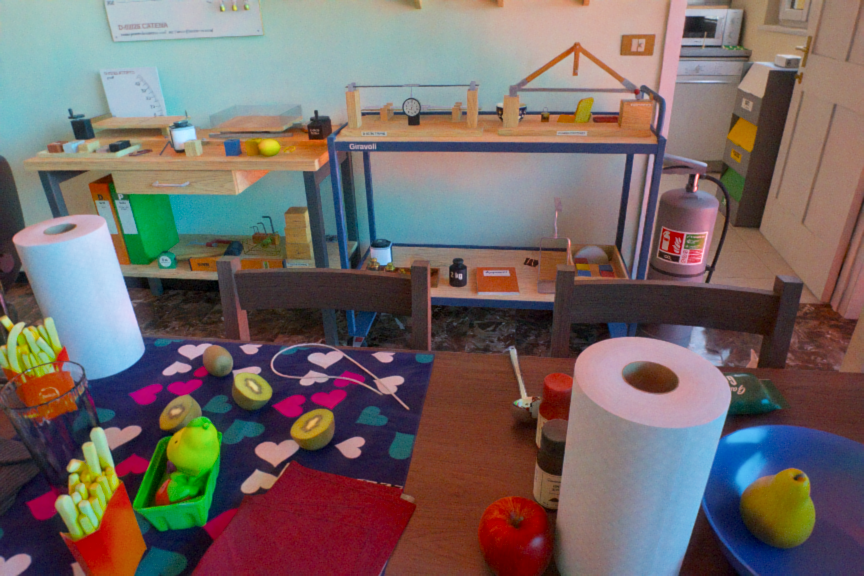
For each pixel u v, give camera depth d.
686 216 1.942
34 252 0.760
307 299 1.015
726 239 3.155
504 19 2.024
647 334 2.211
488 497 0.642
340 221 1.931
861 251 2.258
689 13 3.972
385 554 0.574
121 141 2.020
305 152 1.924
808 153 2.700
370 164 2.282
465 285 2.086
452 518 0.617
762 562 0.546
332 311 2.136
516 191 2.319
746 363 2.101
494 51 2.080
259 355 0.912
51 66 2.339
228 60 2.229
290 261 2.243
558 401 0.652
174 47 2.233
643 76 2.047
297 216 2.177
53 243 0.761
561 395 0.648
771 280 2.695
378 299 0.991
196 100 2.324
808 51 2.706
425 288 0.948
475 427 0.748
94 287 0.813
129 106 2.301
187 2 2.131
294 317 2.508
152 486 0.618
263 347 0.933
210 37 2.184
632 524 0.458
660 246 2.051
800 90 2.786
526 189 2.309
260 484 0.667
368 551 0.572
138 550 0.566
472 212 2.388
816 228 2.582
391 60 2.146
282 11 2.115
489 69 2.112
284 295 1.014
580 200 2.298
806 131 2.732
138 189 1.973
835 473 0.602
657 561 0.478
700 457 0.427
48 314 0.811
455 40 2.081
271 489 0.646
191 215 2.584
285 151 1.927
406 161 2.324
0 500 0.631
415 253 2.361
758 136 3.060
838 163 2.412
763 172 3.146
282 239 2.490
